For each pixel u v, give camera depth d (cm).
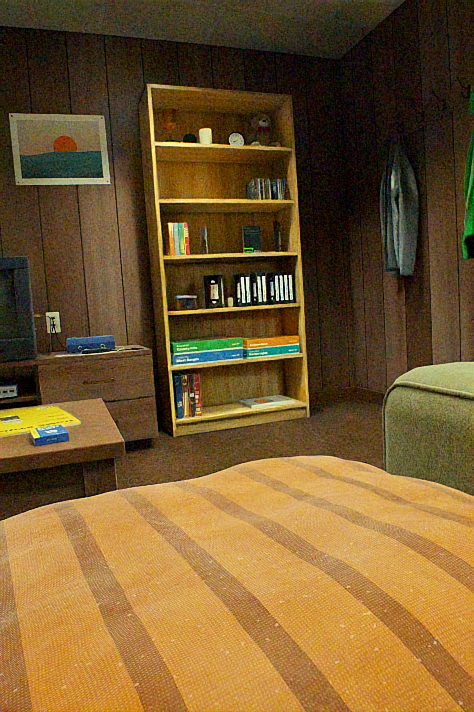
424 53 252.7
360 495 31.7
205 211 296.0
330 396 338.3
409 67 264.2
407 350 290.0
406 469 56.5
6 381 251.2
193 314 301.1
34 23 260.8
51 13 253.2
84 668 18.4
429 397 53.3
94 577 24.4
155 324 293.2
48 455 90.9
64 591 23.7
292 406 295.3
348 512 28.5
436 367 58.4
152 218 273.2
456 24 230.9
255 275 287.7
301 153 321.1
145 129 270.1
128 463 231.2
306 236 325.9
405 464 56.7
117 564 25.4
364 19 278.9
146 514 31.5
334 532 26.1
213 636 19.0
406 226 264.0
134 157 287.0
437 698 16.0
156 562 24.8
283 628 19.1
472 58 224.6
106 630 20.3
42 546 28.4
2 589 25.0
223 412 287.2
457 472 48.9
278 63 312.1
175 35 284.3
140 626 20.0
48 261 275.6
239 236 307.4
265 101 285.2
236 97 277.1
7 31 260.6
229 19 271.7
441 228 254.9
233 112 298.8
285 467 39.7
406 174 267.6
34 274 273.6
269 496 33.0
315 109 322.4
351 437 250.0
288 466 40.0
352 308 340.5
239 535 26.9
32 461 90.1
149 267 294.0
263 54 308.4
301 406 297.3
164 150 269.6
